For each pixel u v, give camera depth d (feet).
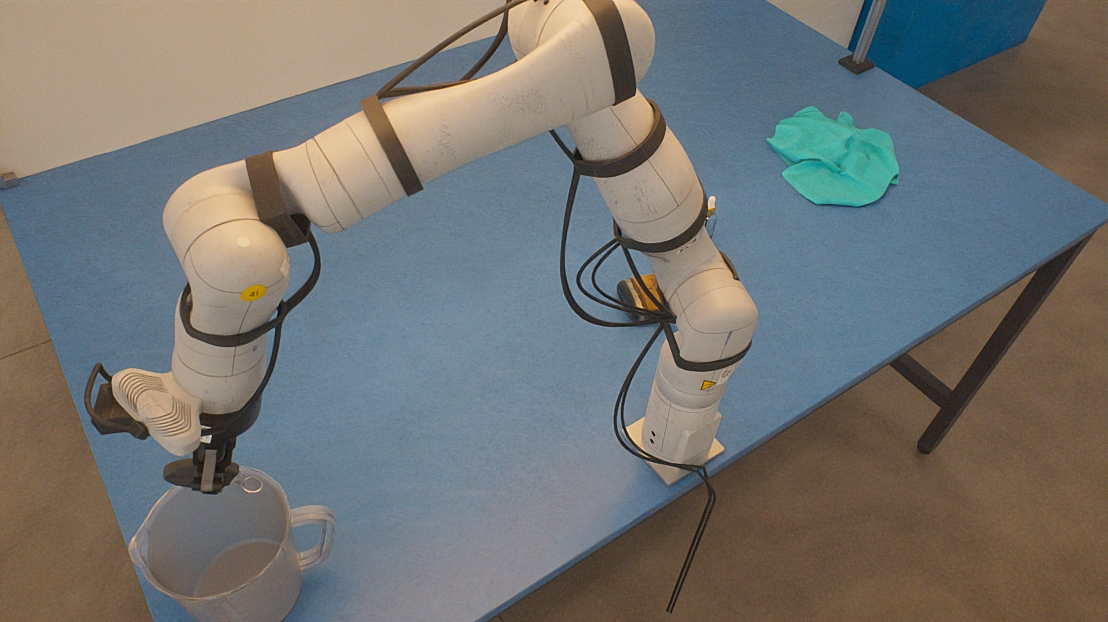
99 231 4.694
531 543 3.515
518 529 3.557
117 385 2.171
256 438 3.811
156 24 4.852
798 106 5.855
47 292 4.366
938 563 6.581
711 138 5.552
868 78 6.143
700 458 3.804
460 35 1.979
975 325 8.352
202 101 5.322
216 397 2.213
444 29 6.041
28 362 7.542
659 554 6.527
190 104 5.288
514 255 4.706
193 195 1.899
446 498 3.643
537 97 1.978
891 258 4.821
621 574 6.401
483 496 3.657
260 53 5.338
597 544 3.542
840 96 5.964
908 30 10.167
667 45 6.348
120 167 5.083
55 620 5.994
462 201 5.006
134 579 6.219
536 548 3.501
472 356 4.193
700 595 6.315
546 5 2.016
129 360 4.085
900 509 6.893
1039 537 6.776
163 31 4.901
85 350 4.116
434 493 3.657
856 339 4.382
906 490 7.019
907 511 6.884
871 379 7.821
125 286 4.418
